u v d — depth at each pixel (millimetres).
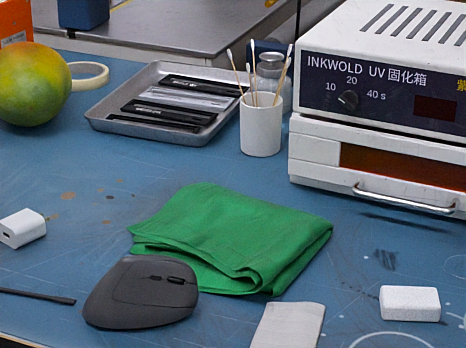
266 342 926
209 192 1155
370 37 1149
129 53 1790
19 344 933
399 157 1238
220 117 1415
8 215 1152
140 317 936
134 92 1497
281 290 995
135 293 935
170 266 943
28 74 1314
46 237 1106
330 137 1155
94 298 942
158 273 939
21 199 1189
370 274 1042
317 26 1185
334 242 1102
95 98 1488
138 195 1201
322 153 1169
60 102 1346
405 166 1215
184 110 1431
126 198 1194
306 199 1195
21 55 1337
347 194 1193
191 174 1255
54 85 1331
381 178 1149
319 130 1158
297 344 918
